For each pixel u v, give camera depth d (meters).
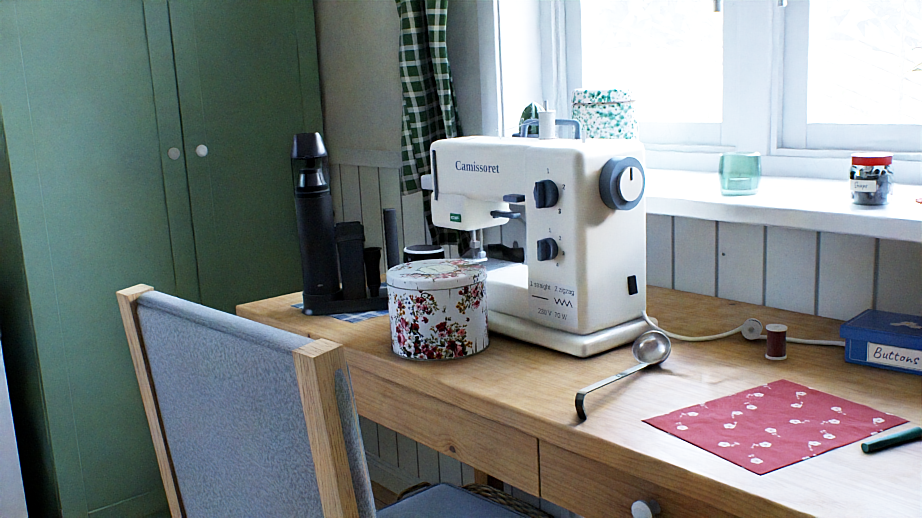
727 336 1.355
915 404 1.059
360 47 2.342
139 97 2.181
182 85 2.240
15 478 2.102
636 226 1.320
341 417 0.834
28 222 2.051
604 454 1.005
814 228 1.240
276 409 0.883
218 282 2.367
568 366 1.256
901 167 1.441
